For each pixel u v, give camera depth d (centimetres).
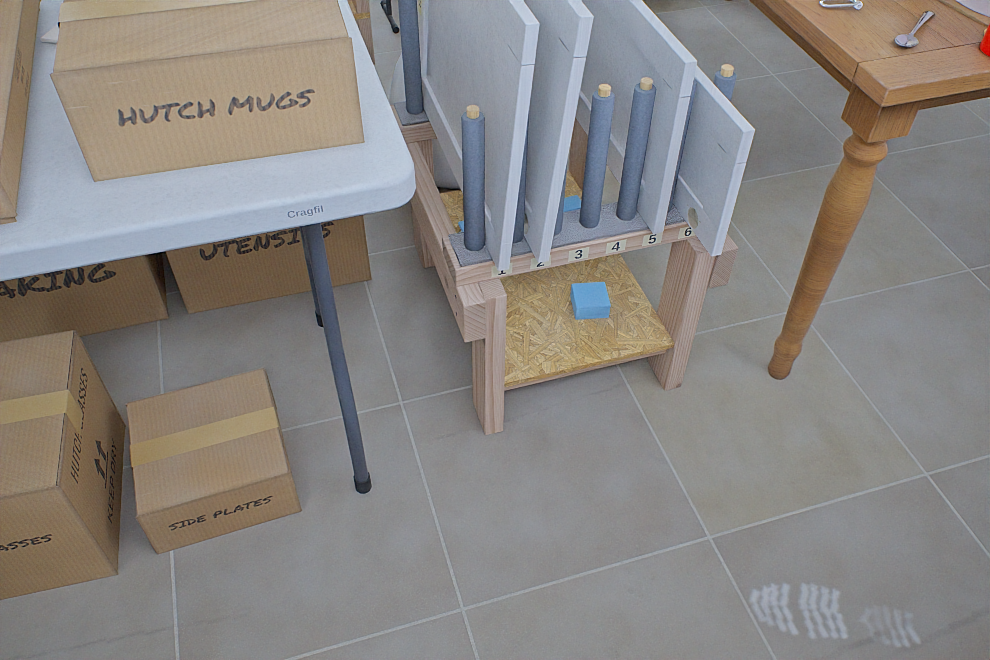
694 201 141.2
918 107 128.7
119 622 139.5
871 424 169.2
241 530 151.3
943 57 117.7
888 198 218.8
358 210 101.7
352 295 192.1
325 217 101.0
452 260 139.3
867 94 116.1
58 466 127.4
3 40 108.9
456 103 147.3
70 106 92.3
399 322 186.6
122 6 98.9
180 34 94.8
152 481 143.1
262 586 144.1
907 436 167.3
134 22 96.5
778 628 140.2
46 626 138.9
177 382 174.2
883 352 182.4
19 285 168.7
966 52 118.7
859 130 131.9
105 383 173.8
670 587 144.9
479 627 139.7
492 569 146.8
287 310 188.7
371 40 254.7
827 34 121.7
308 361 178.6
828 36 121.4
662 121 131.1
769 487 158.8
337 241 184.9
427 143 174.1
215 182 99.7
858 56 117.6
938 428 168.7
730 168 127.8
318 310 182.0
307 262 171.9
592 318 168.2
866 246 205.9
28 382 138.1
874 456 163.9
